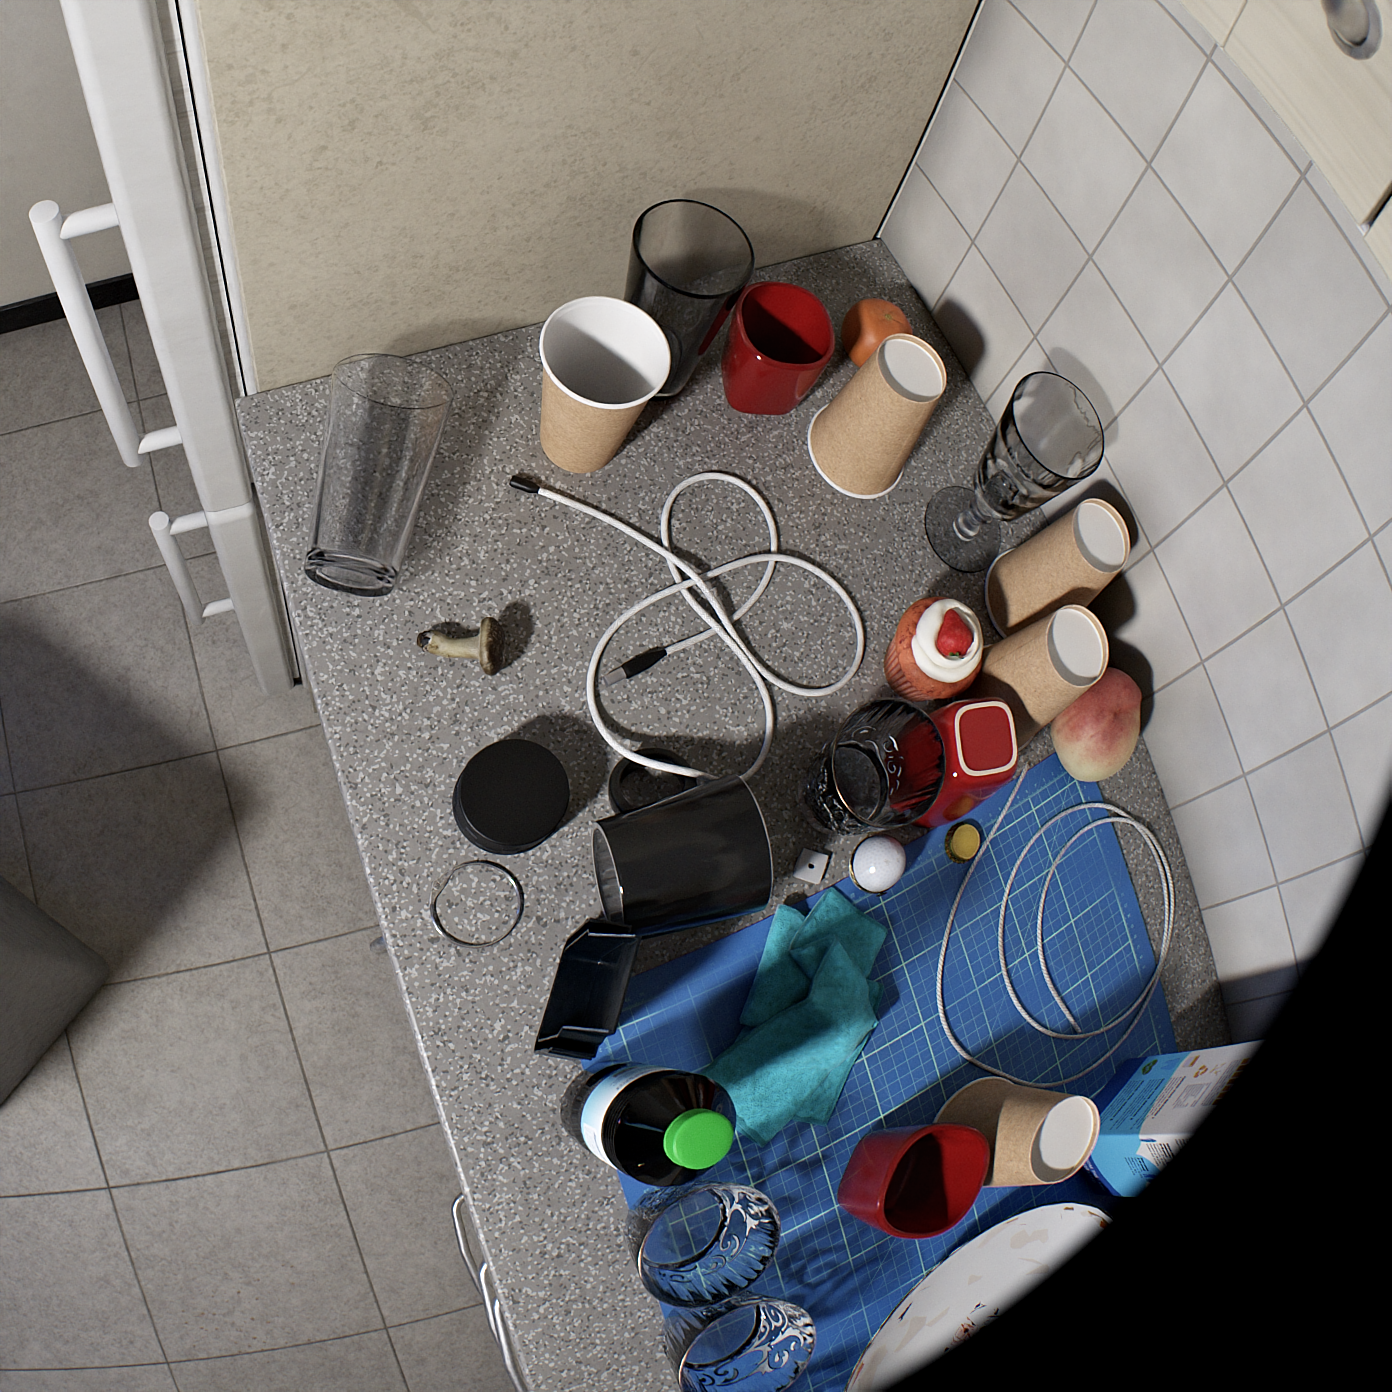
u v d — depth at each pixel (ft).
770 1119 1.565
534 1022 1.788
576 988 1.789
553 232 2.449
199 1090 4.074
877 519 2.355
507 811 1.948
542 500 2.451
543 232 2.440
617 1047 1.731
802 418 2.530
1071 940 1.673
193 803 4.907
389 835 2.037
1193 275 1.627
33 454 6.065
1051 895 1.749
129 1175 3.810
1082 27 1.779
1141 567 1.925
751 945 1.820
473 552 2.388
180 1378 3.121
